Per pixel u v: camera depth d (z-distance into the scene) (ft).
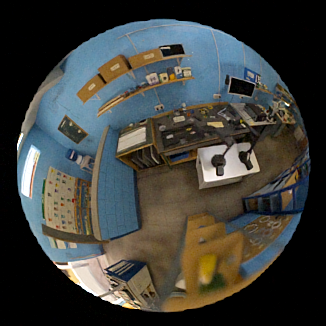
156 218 5.380
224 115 3.826
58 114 2.238
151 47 1.299
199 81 3.039
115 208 3.843
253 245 0.821
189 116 4.410
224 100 3.972
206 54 1.456
